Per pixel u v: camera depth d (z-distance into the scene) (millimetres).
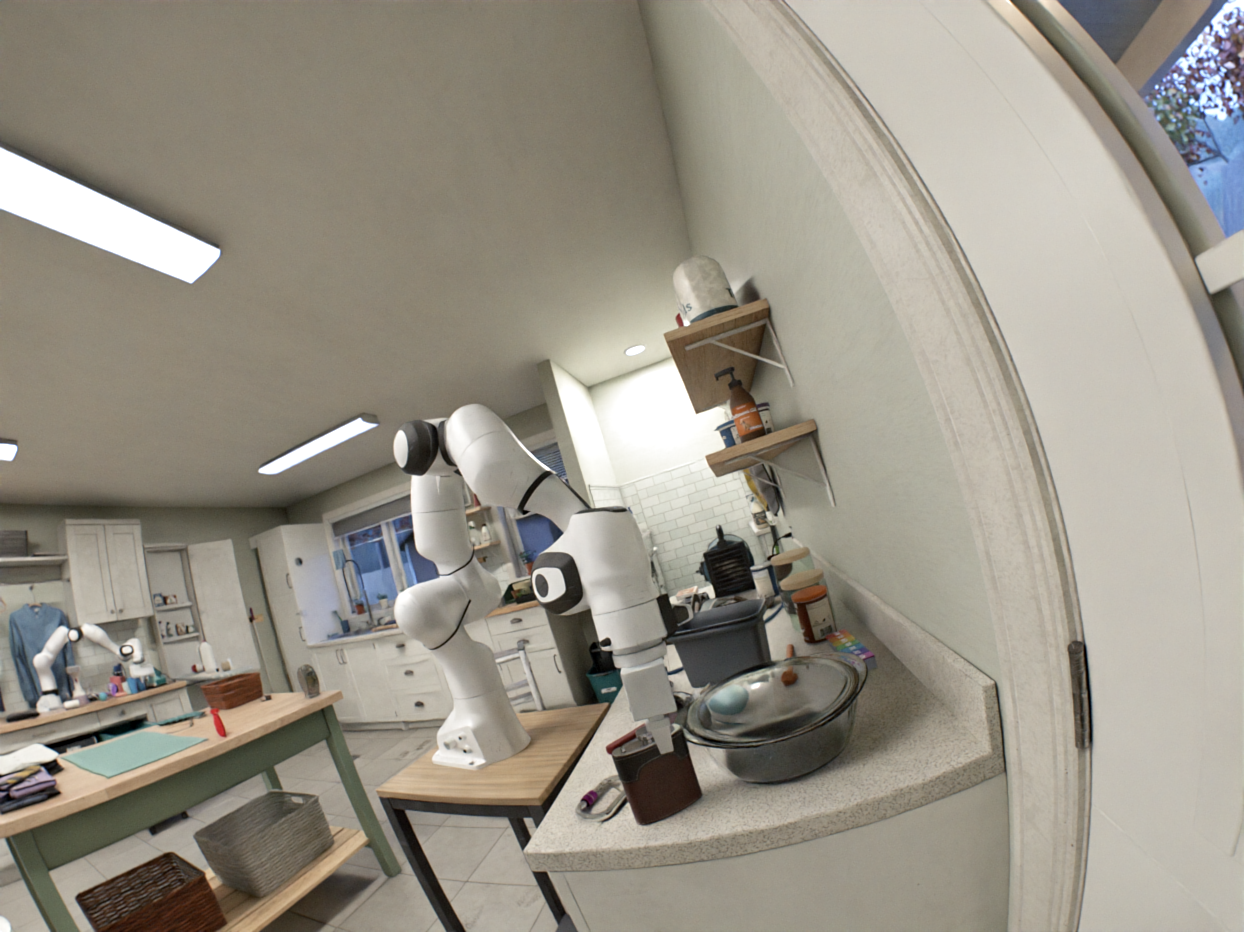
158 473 2493
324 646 3665
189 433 2183
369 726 3574
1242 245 77
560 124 1227
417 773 781
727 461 1046
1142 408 154
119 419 1692
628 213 1781
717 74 633
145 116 626
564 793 605
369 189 1216
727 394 1817
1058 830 225
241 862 988
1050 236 185
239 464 2954
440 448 776
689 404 3740
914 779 385
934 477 452
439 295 1939
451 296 1981
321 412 2662
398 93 935
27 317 852
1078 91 122
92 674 2016
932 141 253
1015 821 294
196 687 2863
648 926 421
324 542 4406
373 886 1335
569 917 892
